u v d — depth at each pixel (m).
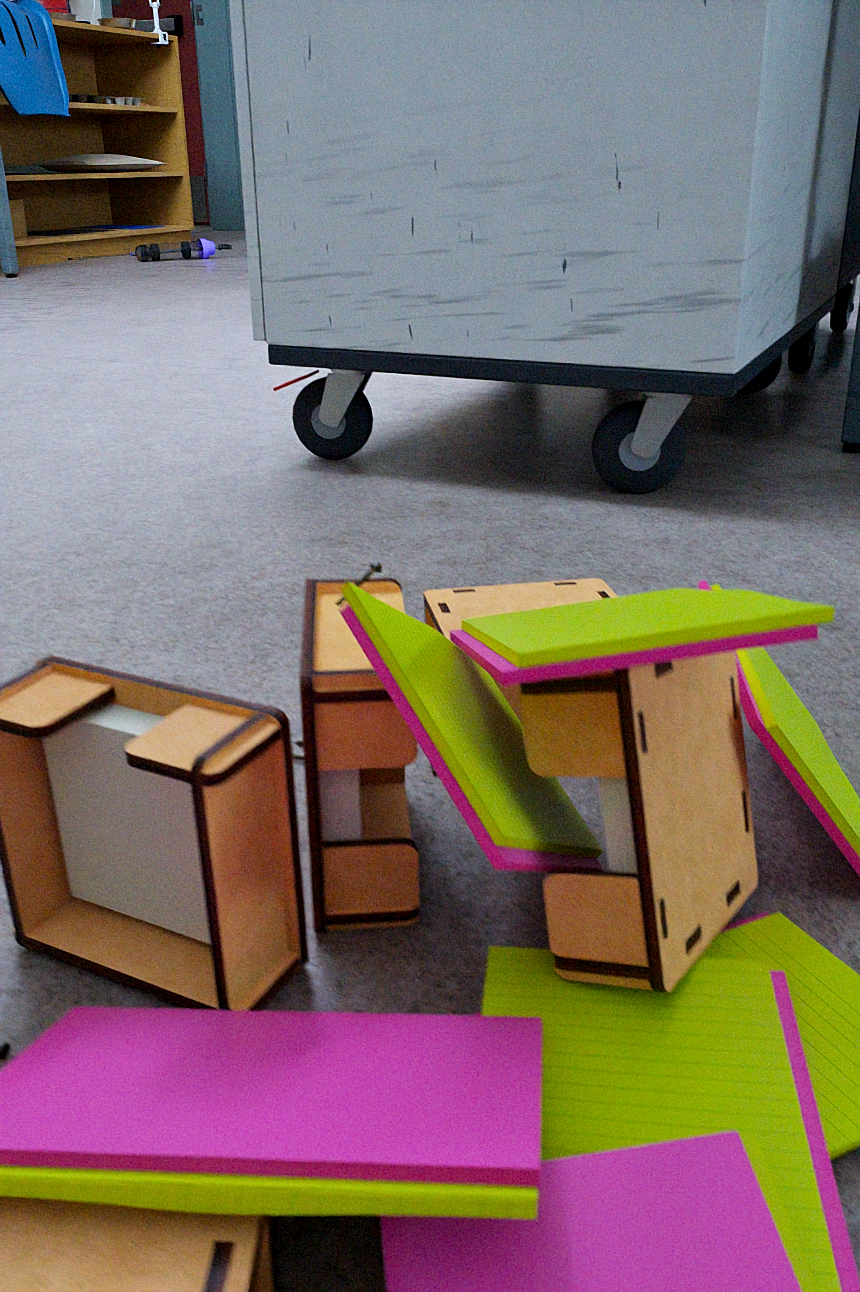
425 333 1.206
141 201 4.874
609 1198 0.353
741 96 0.996
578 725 0.451
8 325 2.576
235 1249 0.327
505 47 1.066
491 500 1.218
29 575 1.013
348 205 1.191
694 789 0.486
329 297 1.239
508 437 1.490
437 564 1.028
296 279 1.248
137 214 4.907
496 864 0.407
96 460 1.401
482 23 1.067
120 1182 0.331
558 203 1.097
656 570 1.006
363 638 0.441
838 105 1.416
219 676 0.810
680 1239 0.341
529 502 1.209
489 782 0.442
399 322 1.214
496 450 1.425
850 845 0.544
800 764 0.530
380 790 0.638
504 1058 0.402
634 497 1.222
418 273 1.185
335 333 1.252
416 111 1.124
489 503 1.207
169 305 2.898
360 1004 0.494
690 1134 0.399
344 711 0.495
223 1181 0.330
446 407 1.674
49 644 0.867
